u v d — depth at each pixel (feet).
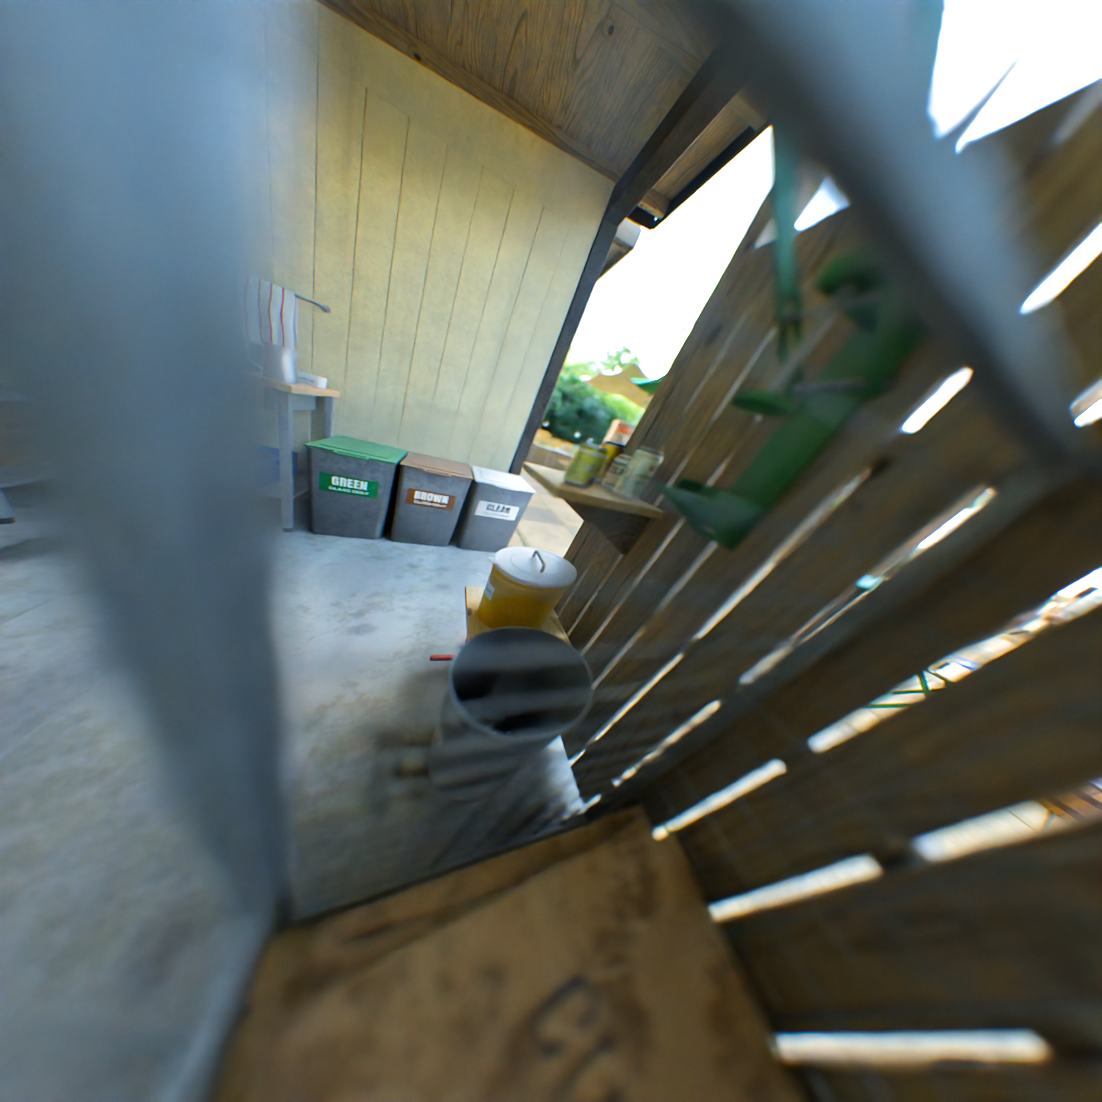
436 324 5.205
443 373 5.665
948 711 0.906
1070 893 0.700
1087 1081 0.642
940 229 0.299
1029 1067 0.704
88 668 0.201
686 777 1.588
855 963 0.895
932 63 0.223
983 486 0.739
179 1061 0.590
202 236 0.172
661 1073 0.805
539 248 4.999
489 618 2.758
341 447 4.562
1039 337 0.435
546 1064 0.772
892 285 0.368
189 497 0.211
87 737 1.948
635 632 2.185
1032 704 0.792
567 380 29.633
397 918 0.967
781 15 0.192
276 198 0.208
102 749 1.915
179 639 0.246
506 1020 0.813
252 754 0.445
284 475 0.313
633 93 3.697
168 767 0.306
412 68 3.680
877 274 0.359
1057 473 0.762
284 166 3.833
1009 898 0.761
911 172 0.262
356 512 5.051
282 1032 0.717
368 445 5.292
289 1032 0.719
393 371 5.427
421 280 4.822
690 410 2.190
